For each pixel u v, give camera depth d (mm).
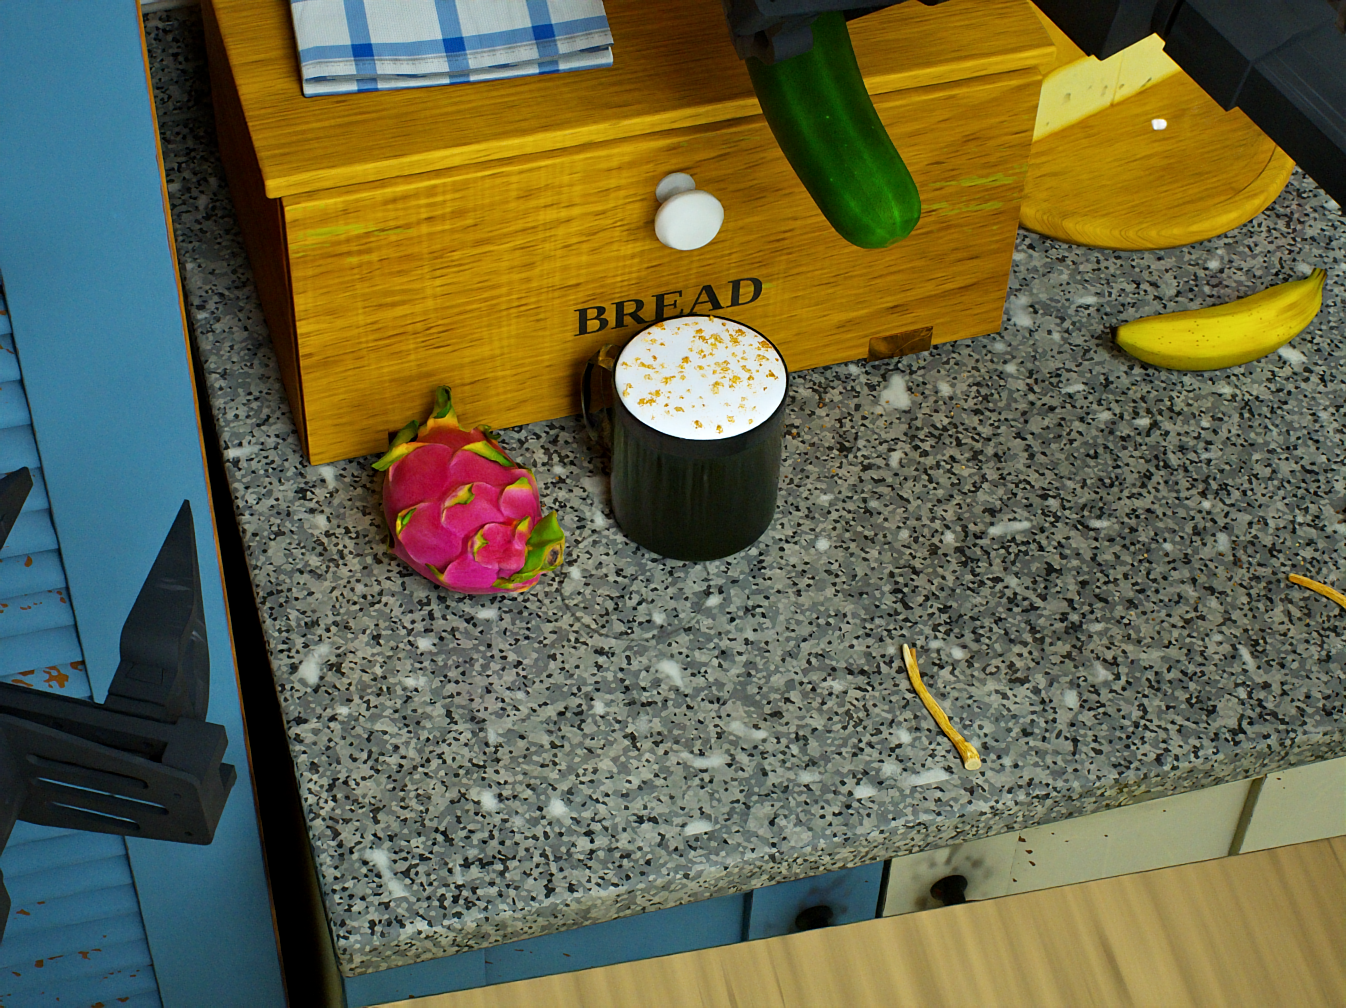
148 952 1376
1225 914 1163
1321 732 1282
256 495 1358
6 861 1286
